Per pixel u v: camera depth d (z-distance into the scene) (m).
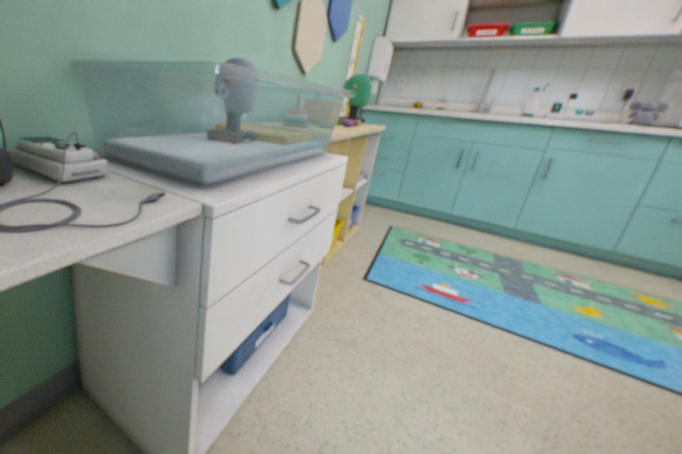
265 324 0.999
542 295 1.622
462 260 1.939
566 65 2.369
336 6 1.738
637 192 1.918
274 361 1.078
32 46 0.624
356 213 2.179
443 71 2.816
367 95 1.846
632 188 1.927
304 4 1.438
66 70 0.687
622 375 1.146
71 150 0.523
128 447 0.784
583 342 1.296
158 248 0.500
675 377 1.151
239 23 1.127
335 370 1.063
